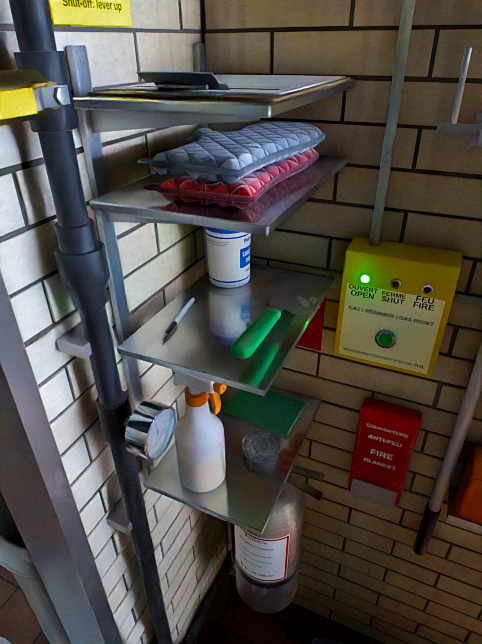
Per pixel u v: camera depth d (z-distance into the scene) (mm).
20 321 529
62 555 732
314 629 1537
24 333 538
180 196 528
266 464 856
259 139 579
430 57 633
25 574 902
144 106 456
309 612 1497
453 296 714
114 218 606
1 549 885
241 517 760
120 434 659
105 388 618
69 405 644
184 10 688
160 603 930
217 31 739
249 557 1104
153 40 639
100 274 530
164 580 1083
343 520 1193
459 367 842
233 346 589
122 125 531
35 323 550
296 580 1221
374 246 760
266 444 856
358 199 771
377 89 680
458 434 851
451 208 716
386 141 674
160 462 863
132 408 783
